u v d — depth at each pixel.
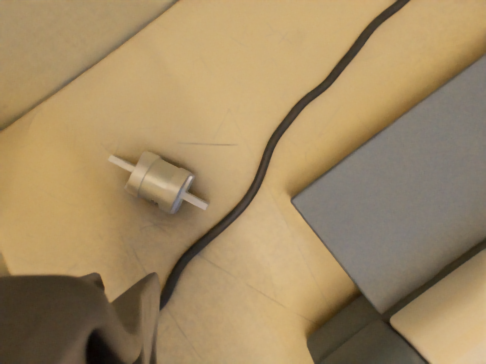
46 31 0.172
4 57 0.170
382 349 0.152
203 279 0.209
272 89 0.214
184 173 0.190
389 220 0.174
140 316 0.082
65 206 0.212
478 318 0.142
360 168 0.175
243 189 0.211
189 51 0.215
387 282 0.173
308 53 0.215
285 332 0.207
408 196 0.175
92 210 0.212
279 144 0.212
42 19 0.165
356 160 0.176
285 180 0.211
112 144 0.213
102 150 0.213
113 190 0.212
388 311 0.174
